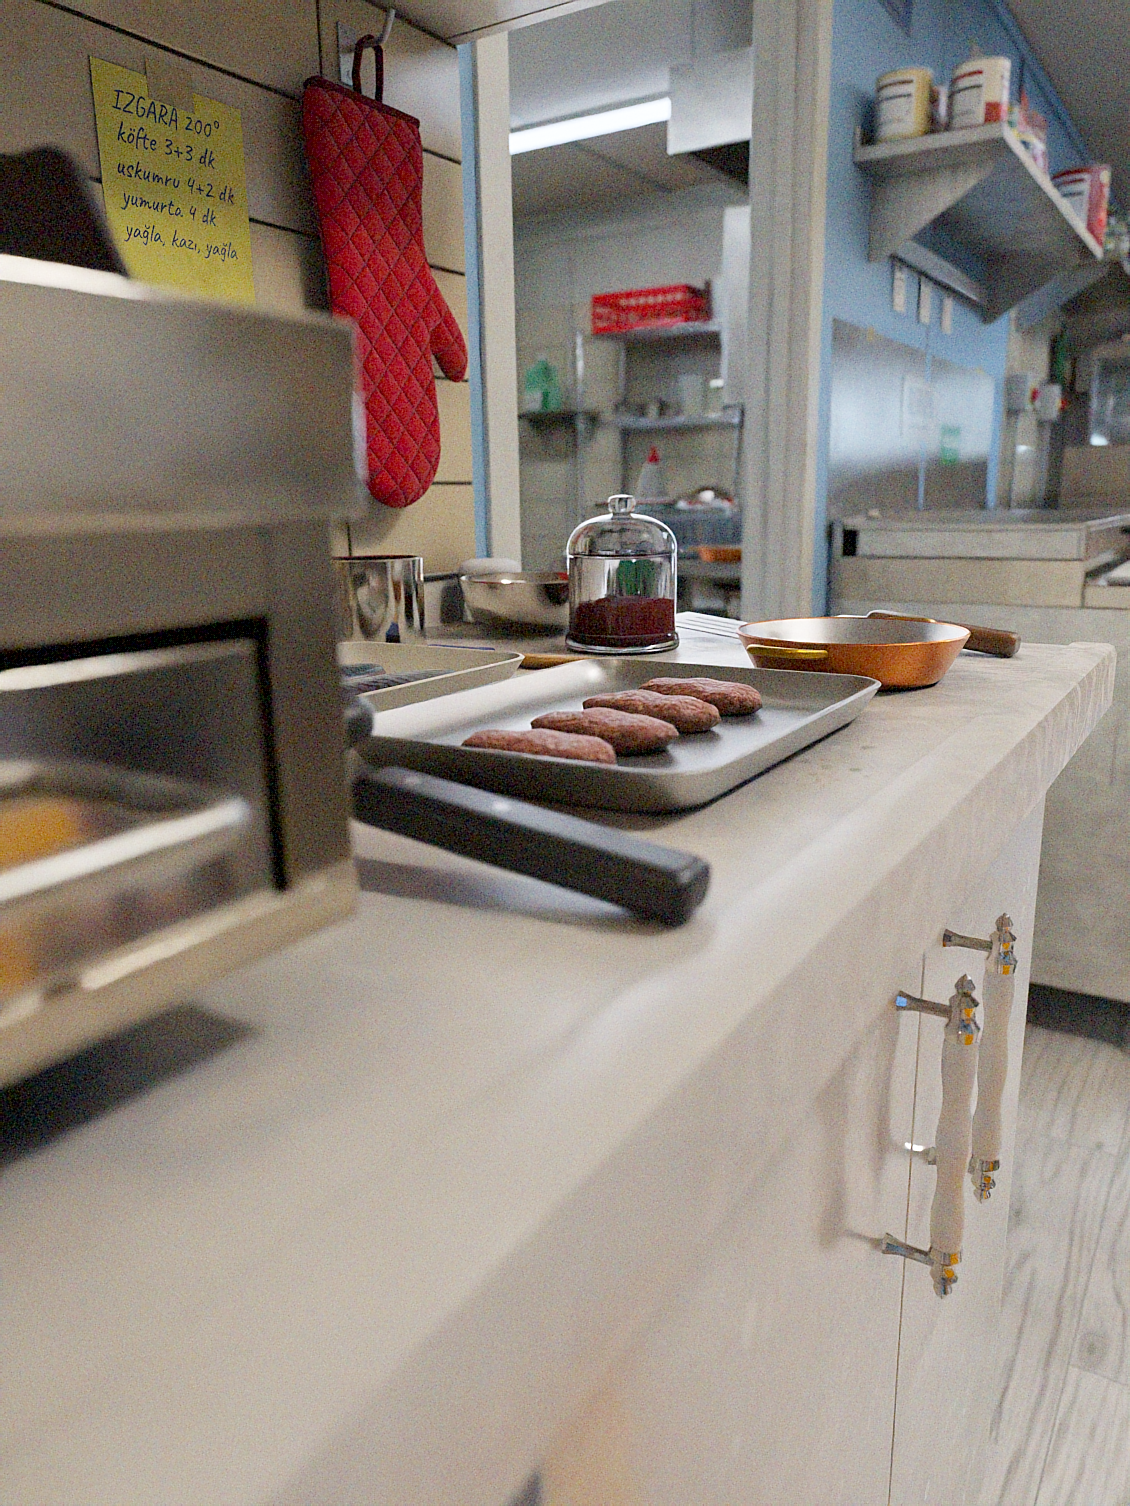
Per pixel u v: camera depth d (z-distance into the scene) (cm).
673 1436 35.8
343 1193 19.7
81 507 17.8
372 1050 24.8
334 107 88.0
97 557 19.0
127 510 18.5
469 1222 18.4
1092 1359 131.4
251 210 86.1
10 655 27.9
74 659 26.5
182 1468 13.8
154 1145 21.3
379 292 93.7
